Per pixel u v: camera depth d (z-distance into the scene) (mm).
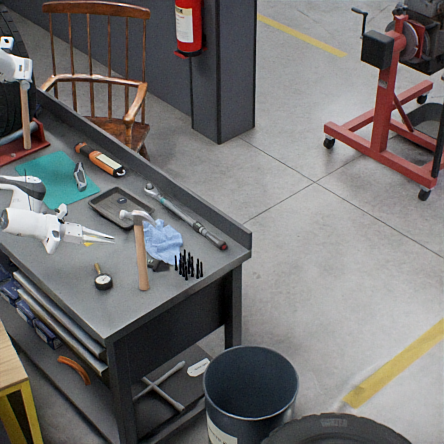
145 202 3191
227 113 5068
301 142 5166
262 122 5356
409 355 3773
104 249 3021
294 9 6702
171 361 3535
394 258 4298
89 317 2749
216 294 3124
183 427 3325
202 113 5146
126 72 4450
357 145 4887
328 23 6492
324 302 4049
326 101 5555
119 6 4310
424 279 4170
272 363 3148
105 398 3382
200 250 3010
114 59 5841
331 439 2710
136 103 4270
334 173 4901
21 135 3498
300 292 4106
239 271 3062
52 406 3567
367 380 3660
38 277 2907
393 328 3907
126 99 4507
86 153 3463
